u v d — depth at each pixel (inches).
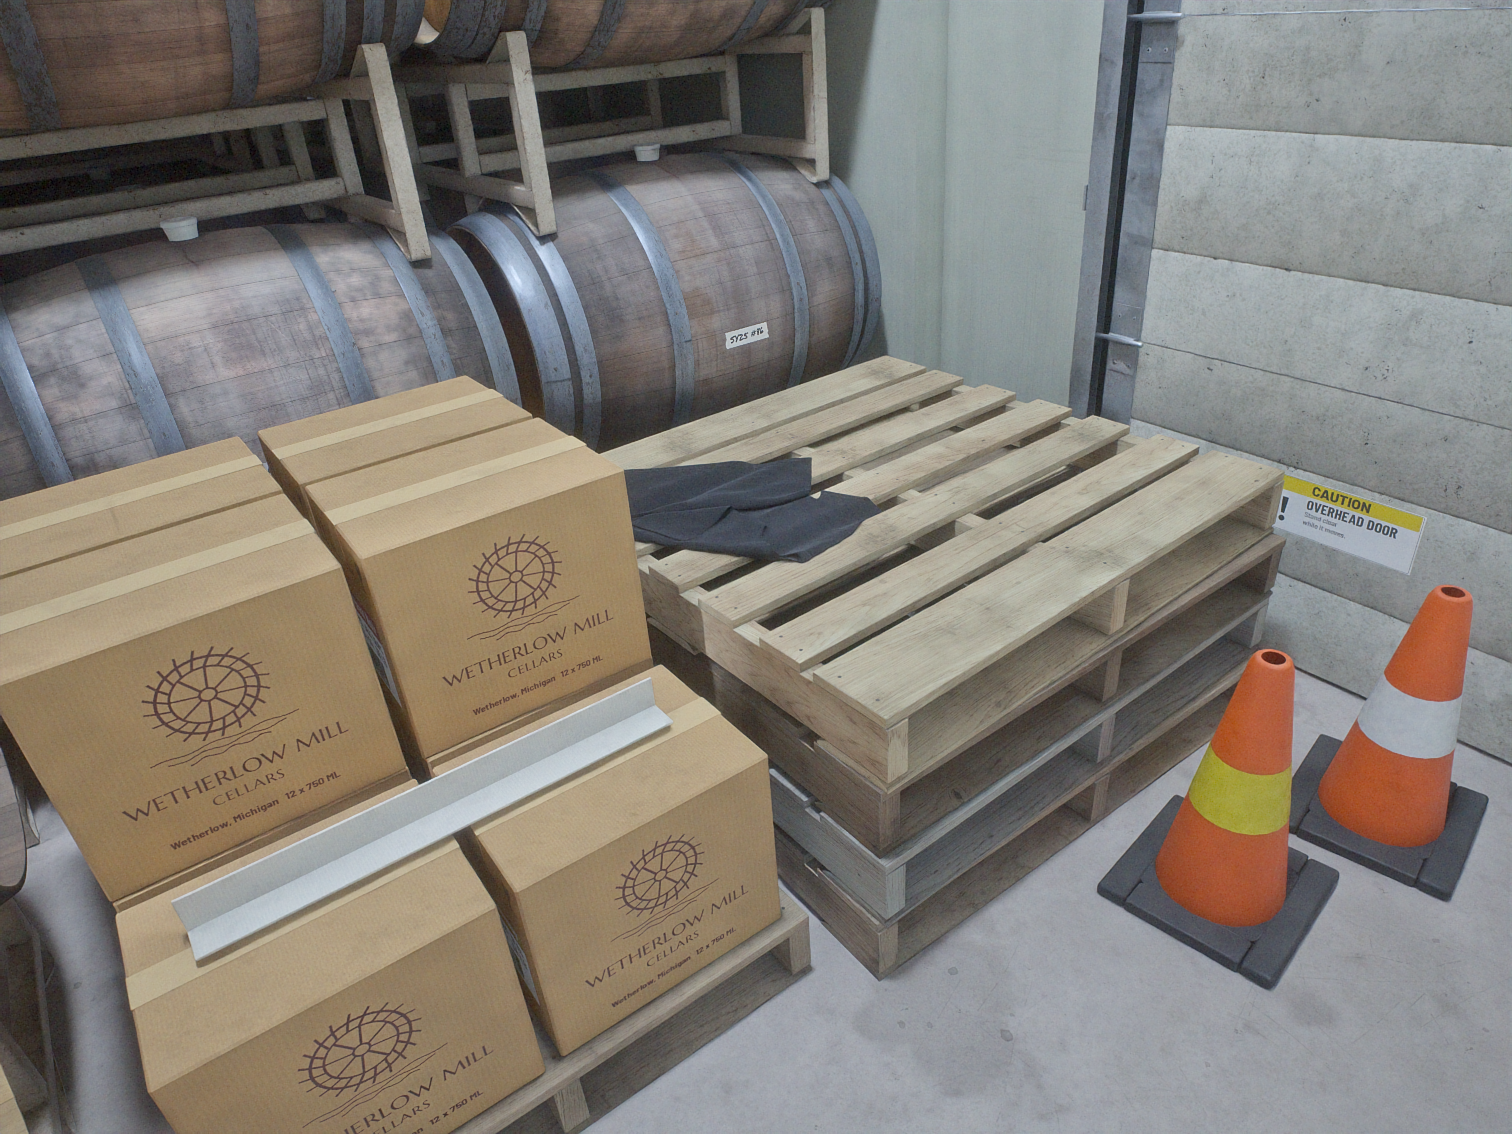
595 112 119.98
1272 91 65.73
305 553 45.45
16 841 51.46
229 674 42.99
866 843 53.29
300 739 46.19
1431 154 59.59
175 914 42.79
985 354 98.21
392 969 40.15
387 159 69.16
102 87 57.69
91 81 56.89
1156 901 59.74
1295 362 71.13
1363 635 74.15
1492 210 58.07
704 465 75.49
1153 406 82.13
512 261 77.64
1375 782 61.65
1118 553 60.06
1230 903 57.32
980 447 75.25
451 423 59.14
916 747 52.10
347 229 73.99
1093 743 63.62
